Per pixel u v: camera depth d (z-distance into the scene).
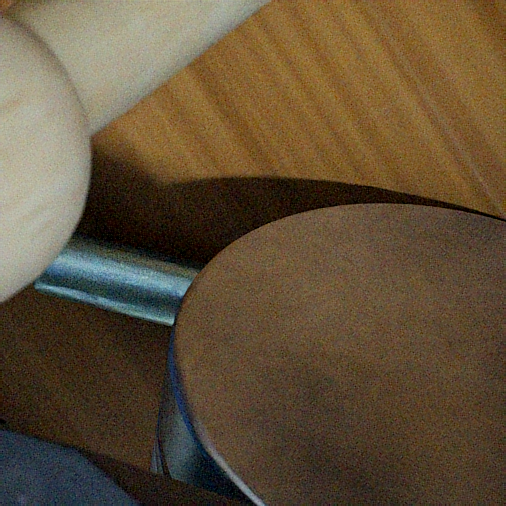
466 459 0.129
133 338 0.202
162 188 0.186
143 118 0.182
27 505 0.061
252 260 0.148
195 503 0.068
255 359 0.135
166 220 0.188
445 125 0.162
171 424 0.132
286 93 0.170
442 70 0.159
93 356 0.208
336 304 0.144
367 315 0.144
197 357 0.134
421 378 0.137
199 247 0.188
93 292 0.185
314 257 0.150
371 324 0.142
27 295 0.208
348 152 0.170
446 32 0.156
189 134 0.180
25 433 0.062
